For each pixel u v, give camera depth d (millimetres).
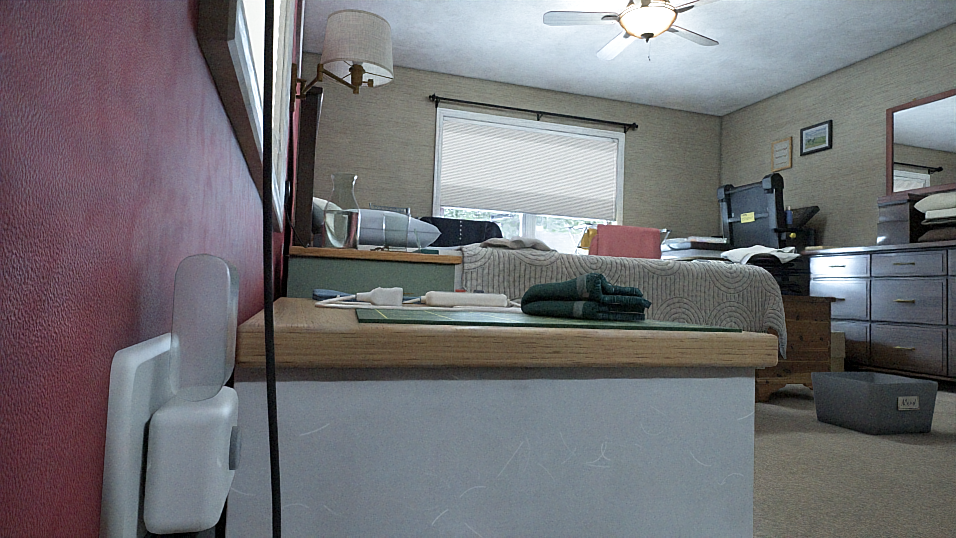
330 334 349
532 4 3853
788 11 3816
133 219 184
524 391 398
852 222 4527
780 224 4566
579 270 2314
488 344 379
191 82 264
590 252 5027
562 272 2292
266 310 259
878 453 1918
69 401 138
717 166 5979
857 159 4514
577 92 5475
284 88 1212
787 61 4599
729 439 448
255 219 690
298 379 354
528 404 399
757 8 3793
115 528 168
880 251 3800
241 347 334
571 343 397
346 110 4854
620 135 5629
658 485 428
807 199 4940
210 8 275
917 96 4096
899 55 4235
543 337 391
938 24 3913
